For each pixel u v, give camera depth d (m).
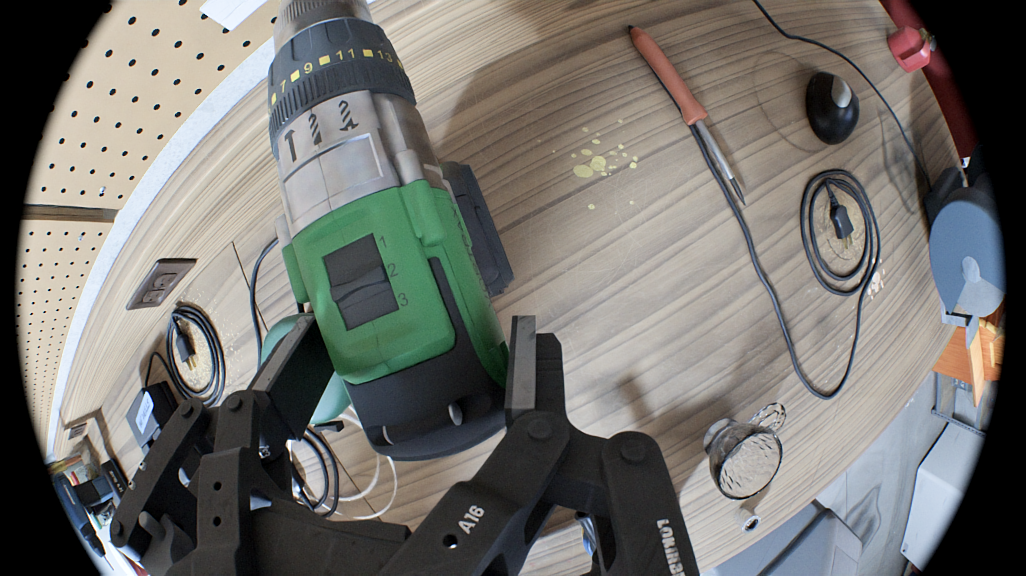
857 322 0.340
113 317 0.294
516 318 0.112
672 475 0.371
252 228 0.386
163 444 0.068
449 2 0.236
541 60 0.352
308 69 0.101
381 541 0.058
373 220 0.100
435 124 0.364
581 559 0.385
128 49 0.094
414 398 0.102
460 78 0.360
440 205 0.116
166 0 0.090
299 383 0.105
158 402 0.376
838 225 0.327
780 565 0.643
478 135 0.362
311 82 0.100
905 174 0.318
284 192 0.103
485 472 0.070
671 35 0.339
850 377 0.348
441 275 0.109
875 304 0.339
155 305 0.359
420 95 0.356
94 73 0.081
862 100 0.318
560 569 0.388
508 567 0.065
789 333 0.352
